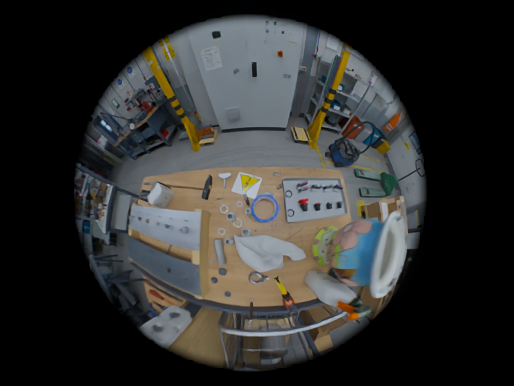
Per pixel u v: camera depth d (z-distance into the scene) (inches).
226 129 66.13
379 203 29.23
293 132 59.43
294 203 14.68
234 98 42.84
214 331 8.12
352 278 4.10
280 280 11.40
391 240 3.27
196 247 11.18
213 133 62.97
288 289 10.75
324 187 14.15
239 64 24.39
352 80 22.97
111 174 84.83
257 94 40.57
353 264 4.45
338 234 7.98
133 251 10.78
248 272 12.18
